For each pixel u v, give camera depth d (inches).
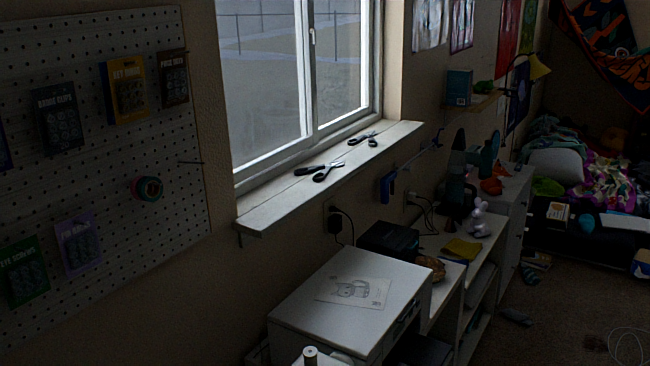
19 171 29.13
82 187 32.96
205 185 43.03
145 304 41.01
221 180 46.10
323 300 51.19
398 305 50.19
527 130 186.25
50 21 28.91
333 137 68.84
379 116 80.15
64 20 29.63
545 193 142.82
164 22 35.98
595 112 192.56
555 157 154.29
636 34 175.47
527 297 111.24
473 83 111.19
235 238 49.55
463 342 94.27
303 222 60.11
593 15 175.54
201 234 43.86
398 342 52.00
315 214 62.20
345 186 67.65
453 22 91.65
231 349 52.60
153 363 43.09
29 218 30.21
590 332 99.53
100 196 34.30
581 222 127.82
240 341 53.73
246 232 47.59
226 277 49.53
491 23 114.62
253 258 52.81
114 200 35.36
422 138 89.75
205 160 43.79
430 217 93.66
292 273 60.26
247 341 54.88
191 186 41.67
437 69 89.48
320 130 67.61
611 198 139.47
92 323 36.82
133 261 37.91
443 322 73.71
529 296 111.55
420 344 51.60
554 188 143.20
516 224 103.86
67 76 30.53
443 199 93.87
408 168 86.68
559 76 195.14
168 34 36.51
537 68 98.69
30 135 29.28
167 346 44.20
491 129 134.93
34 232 30.66
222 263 48.57
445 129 100.21
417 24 77.59
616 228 124.41
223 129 44.97
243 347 54.44
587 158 158.39
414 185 91.00
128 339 40.14
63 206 32.04
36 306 31.69
